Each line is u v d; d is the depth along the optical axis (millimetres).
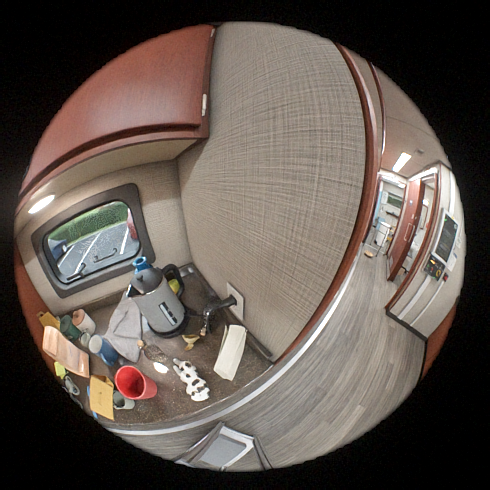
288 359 932
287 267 182
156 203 473
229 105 151
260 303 270
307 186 122
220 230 313
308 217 134
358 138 60
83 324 242
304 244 149
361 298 1396
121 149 150
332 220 113
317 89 56
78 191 232
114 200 374
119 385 126
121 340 310
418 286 582
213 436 173
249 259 253
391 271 1470
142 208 444
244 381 267
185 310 480
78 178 160
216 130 202
